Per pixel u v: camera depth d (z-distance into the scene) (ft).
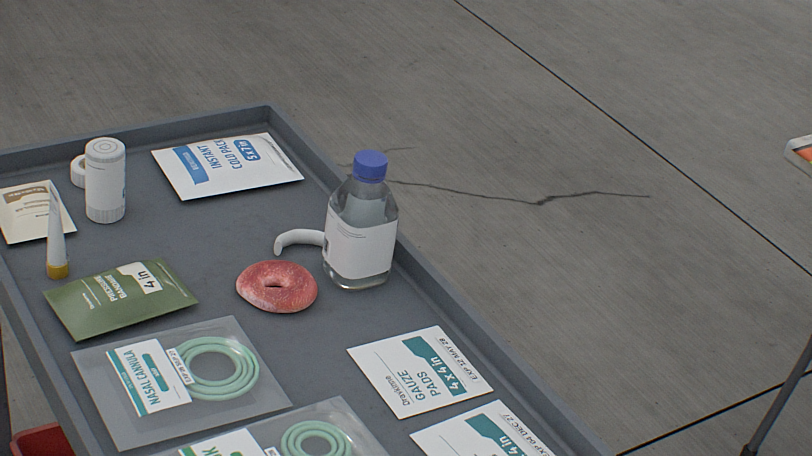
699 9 14.961
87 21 12.428
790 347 9.312
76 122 10.715
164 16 12.735
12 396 7.749
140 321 4.520
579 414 8.366
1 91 11.011
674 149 11.758
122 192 4.973
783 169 11.745
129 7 12.823
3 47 11.738
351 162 10.745
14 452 5.903
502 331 9.035
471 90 12.197
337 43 12.692
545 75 12.717
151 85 11.446
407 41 12.952
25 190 4.989
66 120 10.722
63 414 3.976
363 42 12.792
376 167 4.580
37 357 4.143
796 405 8.720
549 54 13.168
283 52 12.361
